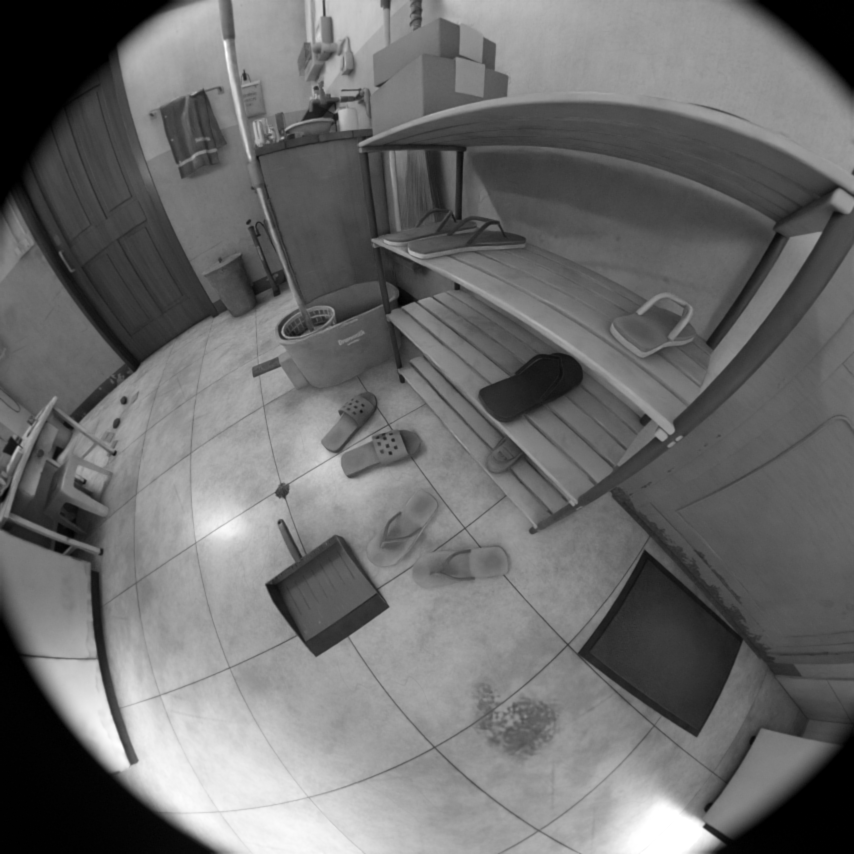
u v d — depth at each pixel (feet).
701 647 1.050
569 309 0.886
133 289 2.324
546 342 1.927
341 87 1.597
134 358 3.017
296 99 2.041
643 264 1.003
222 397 2.637
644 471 1.645
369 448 2.246
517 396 1.458
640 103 0.192
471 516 1.963
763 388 0.716
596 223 1.072
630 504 1.937
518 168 1.182
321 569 1.591
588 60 0.413
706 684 0.807
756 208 0.377
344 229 2.518
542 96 0.303
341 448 2.263
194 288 3.532
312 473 2.108
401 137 0.832
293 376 2.561
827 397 0.424
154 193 1.502
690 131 0.195
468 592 1.590
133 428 2.153
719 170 0.295
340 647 1.244
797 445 0.607
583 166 0.897
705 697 0.727
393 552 1.709
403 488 2.088
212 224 2.873
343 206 2.286
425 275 2.870
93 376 2.091
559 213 1.205
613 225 1.004
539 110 0.372
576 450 1.299
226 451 2.150
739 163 0.194
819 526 0.491
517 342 1.863
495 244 1.283
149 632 0.746
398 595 1.548
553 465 1.242
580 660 1.221
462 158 1.357
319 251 2.518
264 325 3.728
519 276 1.057
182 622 0.976
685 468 1.325
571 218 1.169
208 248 3.135
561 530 1.887
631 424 1.420
